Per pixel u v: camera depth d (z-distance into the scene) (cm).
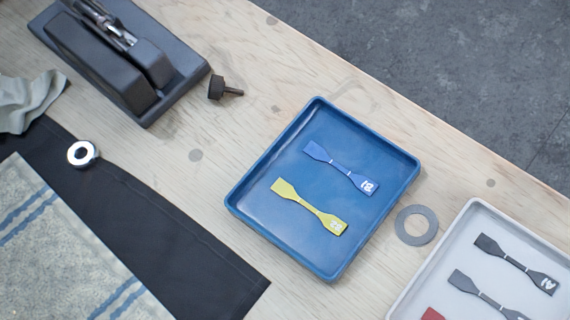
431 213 63.1
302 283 61.0
